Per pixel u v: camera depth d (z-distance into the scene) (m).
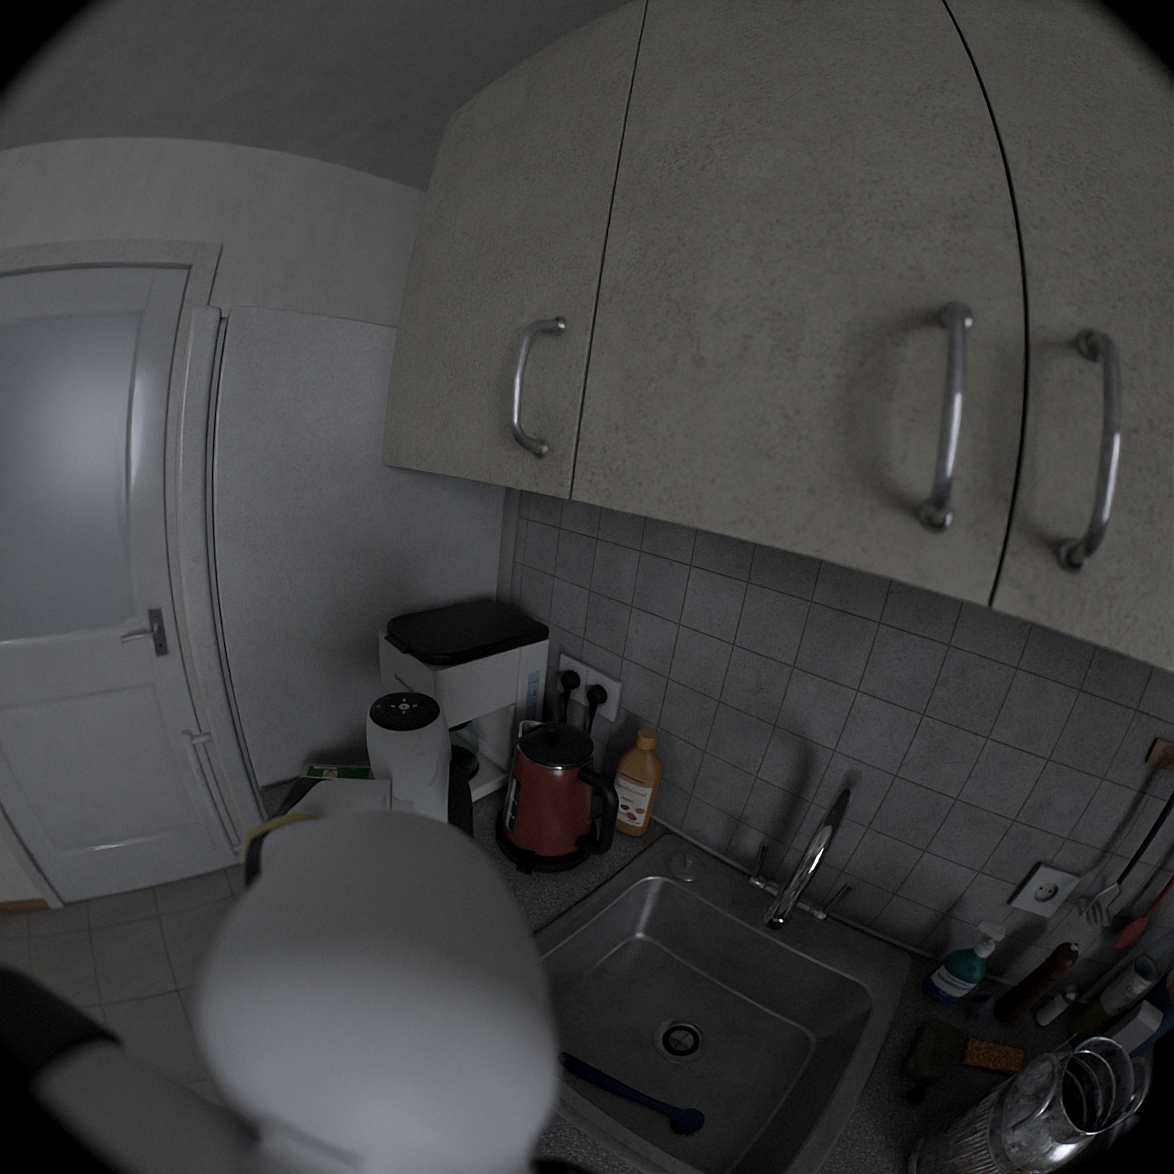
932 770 0.472
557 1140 0.223
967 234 0.169
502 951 0.087
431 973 0.065
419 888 0.095
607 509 0.810
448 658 0.658
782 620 0.615
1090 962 0.224
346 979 0.056
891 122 0.170
